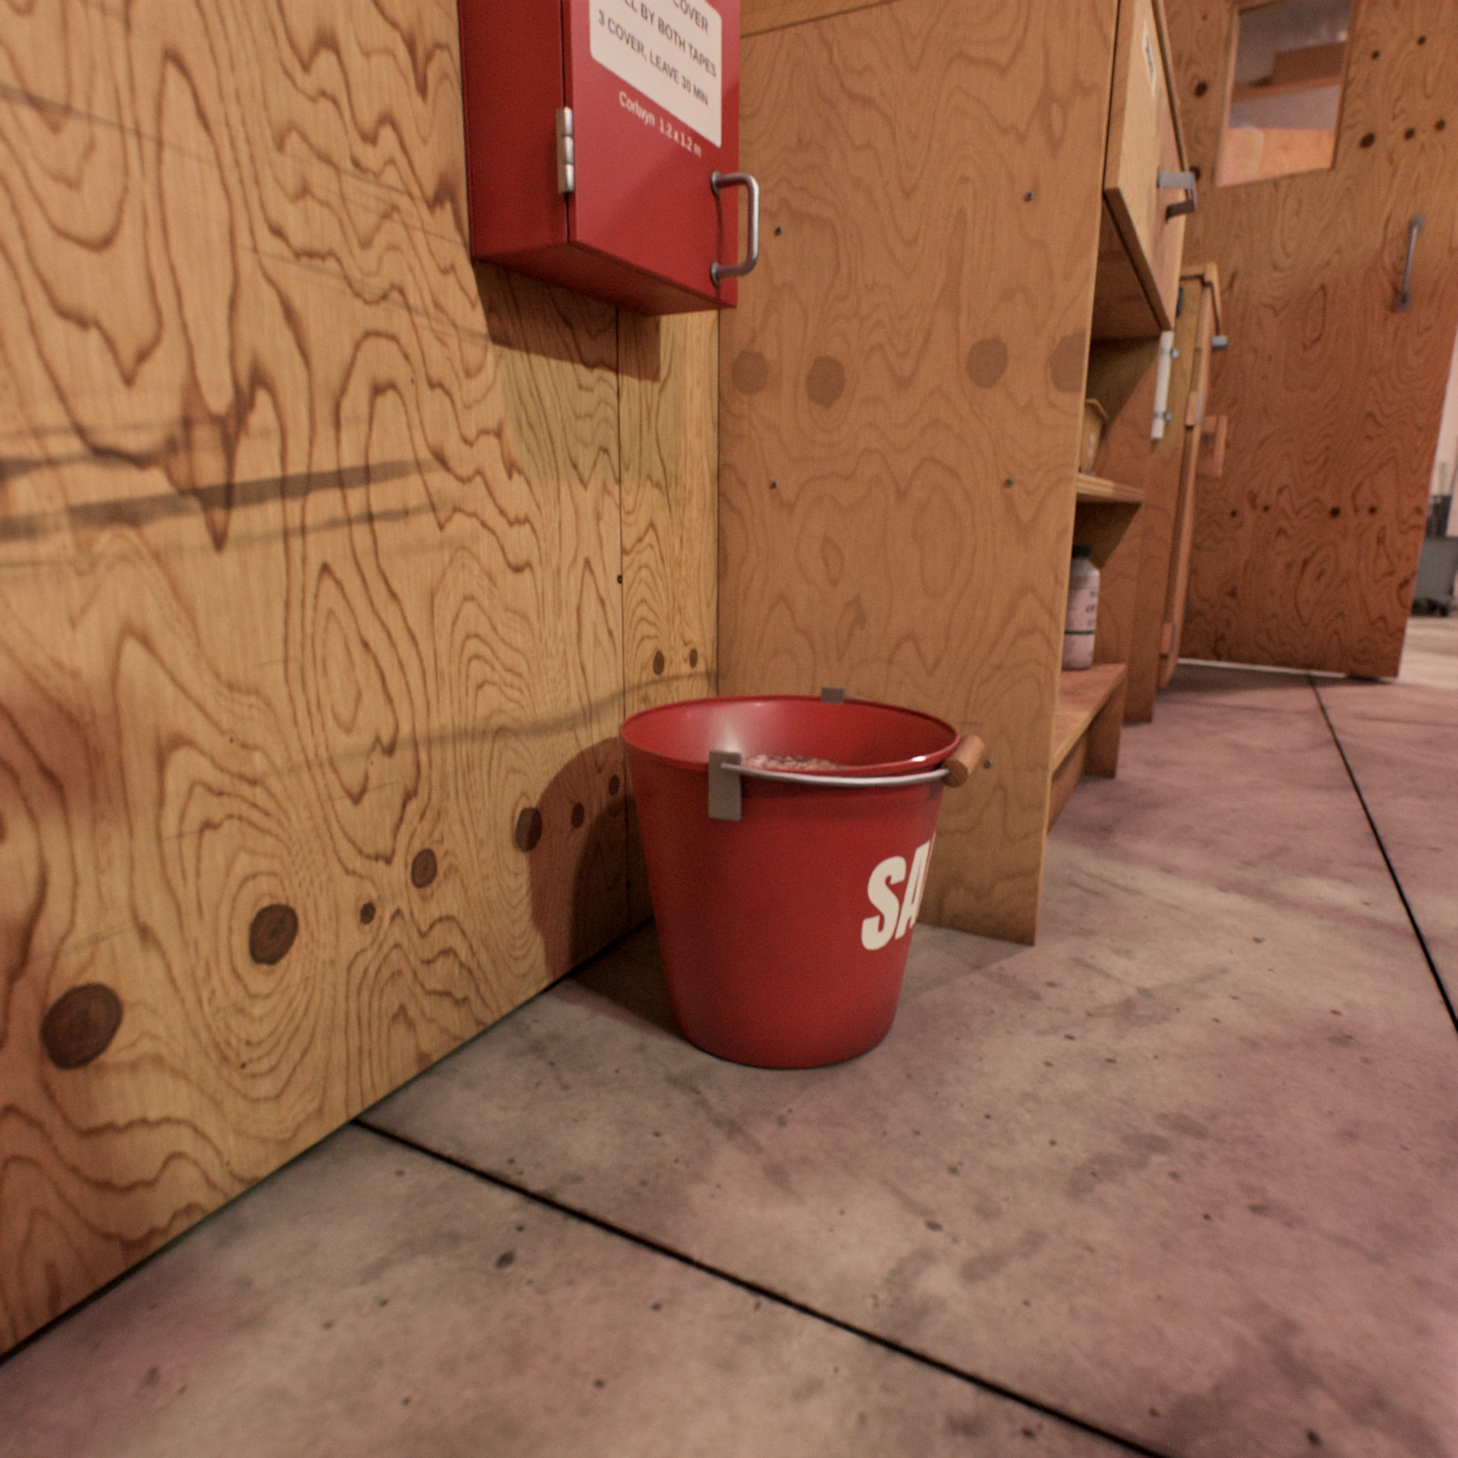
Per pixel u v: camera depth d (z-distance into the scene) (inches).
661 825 29.21
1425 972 37.23
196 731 21.60
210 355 20.90
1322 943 39.69
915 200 35.49
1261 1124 27.83
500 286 28.54
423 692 27.62
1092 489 39.24
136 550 19.97
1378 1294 21.77
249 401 21.83
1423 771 66.82
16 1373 19.50
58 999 19.59
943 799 39.69
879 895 28.77
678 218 29.73
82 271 18.47
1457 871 47.92
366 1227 23.54
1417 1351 20.29
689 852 28.58
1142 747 73.08
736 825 27.38
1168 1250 23.02
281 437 22.66
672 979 31.69
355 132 23.51
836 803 26.94
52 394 18.25
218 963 22.75
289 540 23.16
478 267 27.66
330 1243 23.02
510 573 30.37
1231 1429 18.52
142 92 19.06
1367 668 103.00
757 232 30.99
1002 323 34.95
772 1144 26.77
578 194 25.38
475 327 27.82
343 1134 27.04
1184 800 59.52
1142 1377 19.62
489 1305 21.26
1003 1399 19.11
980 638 37.63
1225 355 105.91
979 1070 30.41
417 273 25.71
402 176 24.91
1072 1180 25.42
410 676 27.11
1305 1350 20.29
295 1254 22.67
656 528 37.68
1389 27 92.59
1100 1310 21.26
